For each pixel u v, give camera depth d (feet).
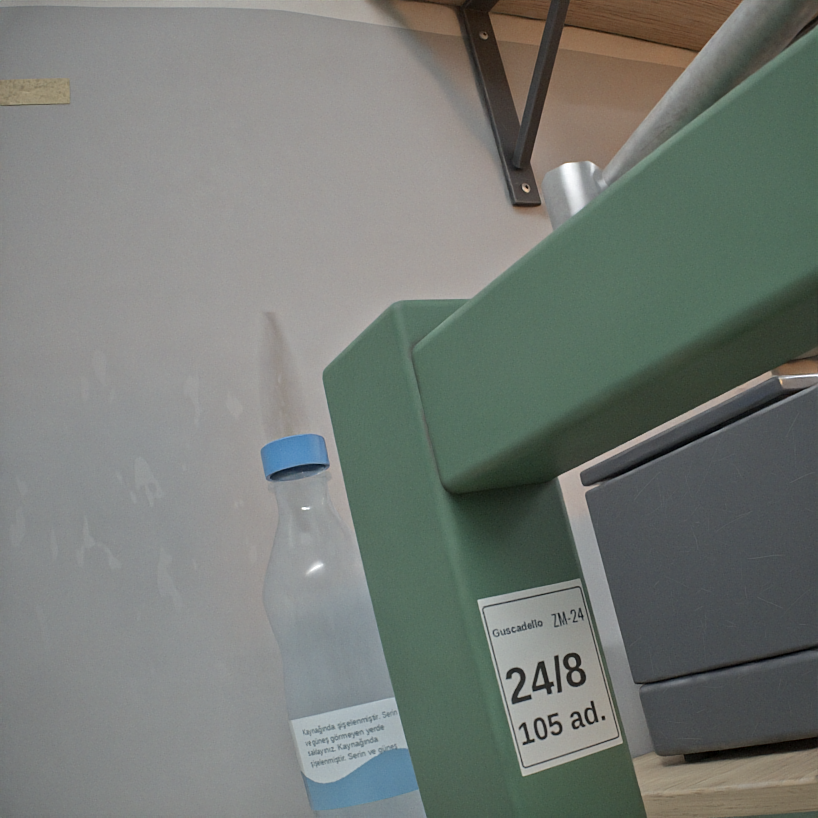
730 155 0.638
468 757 0.953
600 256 0.747
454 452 0.930
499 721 0.914
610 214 0.734
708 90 0.847
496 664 0.926
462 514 0.956
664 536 1.816
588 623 0.997
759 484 1.629
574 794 0.931
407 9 2.450
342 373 1.083
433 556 0.965
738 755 1.777
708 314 0.668
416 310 0.994
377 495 1.043
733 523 1.681
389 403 1.005
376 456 1.037
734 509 1.677
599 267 0.750
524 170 2.471
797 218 0.602
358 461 1.071
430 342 0.946
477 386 0.891
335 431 1.109
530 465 0.913
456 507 0.954
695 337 0.680
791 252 0.608
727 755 1.815
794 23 0.785
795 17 0.779
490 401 0.877
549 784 0.920
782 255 0.614
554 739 0.936
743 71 0.827
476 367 0.889
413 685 1.024
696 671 1.783
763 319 0.640
